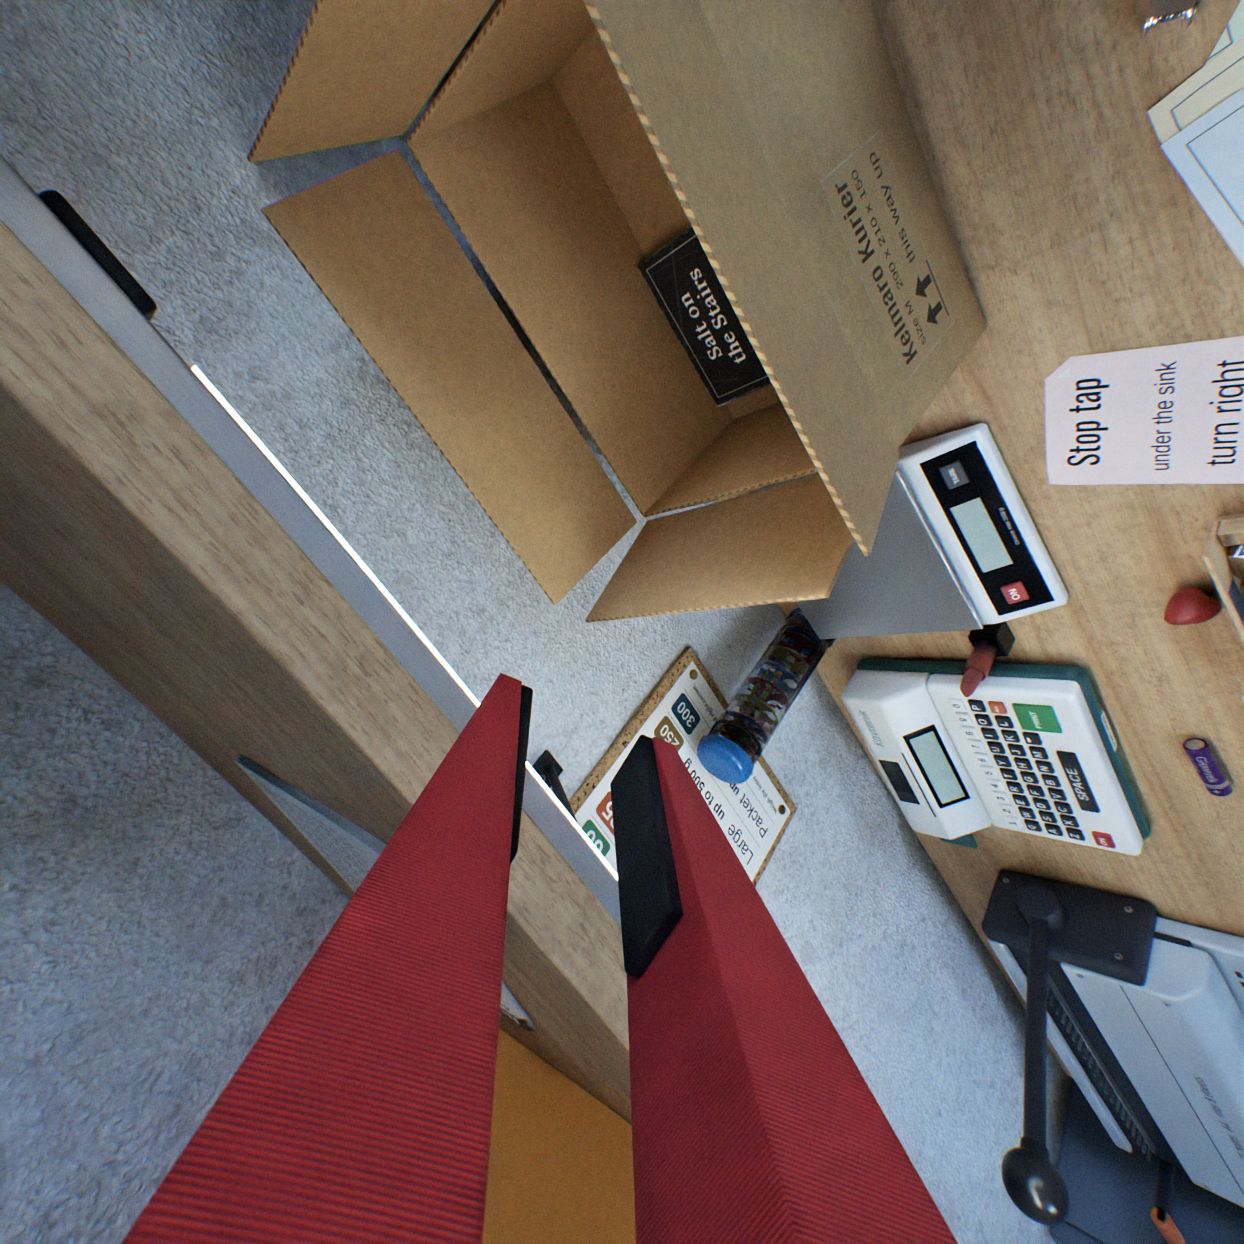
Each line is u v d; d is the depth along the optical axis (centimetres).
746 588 42.2
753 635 78.2
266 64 51.2
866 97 42.4
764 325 31.1
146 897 43.1
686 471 60.5
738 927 7.6
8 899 39.7
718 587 44.2
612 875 27.7
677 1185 6.3
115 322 19.3
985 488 55.0
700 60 32.1
